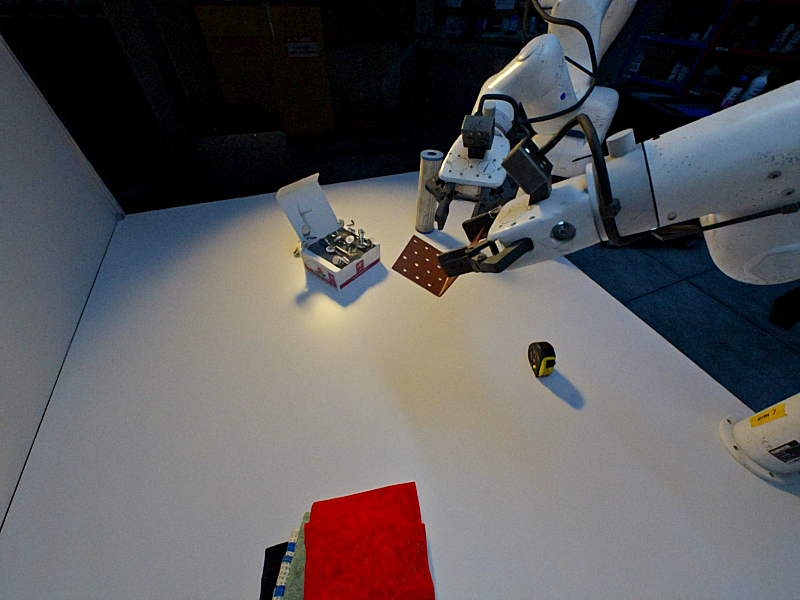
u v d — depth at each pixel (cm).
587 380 65.4
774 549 46.2
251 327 72.1
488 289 83.9
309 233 84.3
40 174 72.5
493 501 49.5
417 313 77.0
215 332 70.8
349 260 81.4
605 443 56.4
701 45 340.6
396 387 62.8
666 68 377.7
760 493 51.5
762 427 52.4
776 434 50.3
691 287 196.7
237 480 50.3
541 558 44.7
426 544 44.1
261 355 66.9
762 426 52.4
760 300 190.4
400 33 349.8
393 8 340.7
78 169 87.6
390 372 65.1
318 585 37.3
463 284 85.0
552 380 65.1
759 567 44.7
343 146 341.3
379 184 124.7
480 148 45.0
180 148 312.4
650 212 24.8
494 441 56.0
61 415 56.5
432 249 46.1
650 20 410.1
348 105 368.6
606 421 59.3
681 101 189.0
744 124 20.5
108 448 52.9
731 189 21.7
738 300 189.7
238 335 70.4
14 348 54.5
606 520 48.2
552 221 27.7
